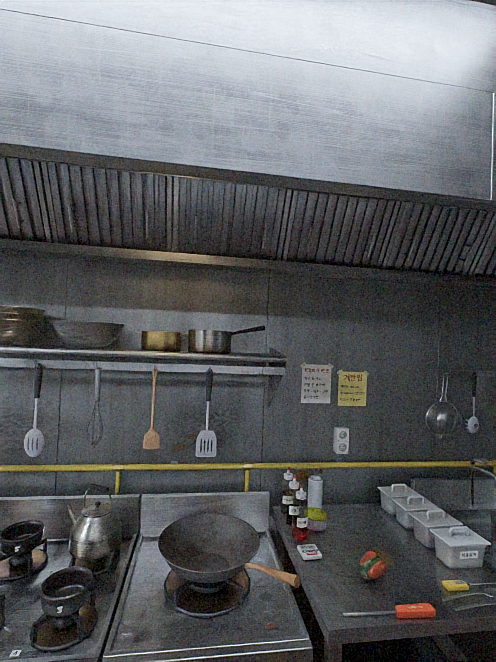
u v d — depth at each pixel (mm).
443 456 1781
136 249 1525
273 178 709
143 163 671
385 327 1746
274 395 1654
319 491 1523
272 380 1566
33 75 630
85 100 643
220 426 1613
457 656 1772
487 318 1833
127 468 1507
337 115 716
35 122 629
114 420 1544
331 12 718
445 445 1783
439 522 1326
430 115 748
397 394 1749
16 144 624
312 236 1563
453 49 760
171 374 1584
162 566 1305
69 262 1528
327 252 1609
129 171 1340
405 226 1602
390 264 1673
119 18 654
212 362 1613
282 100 699
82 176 1362
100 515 1273
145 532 1478
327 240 1597
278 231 1536
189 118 671
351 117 721
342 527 1431
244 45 690
